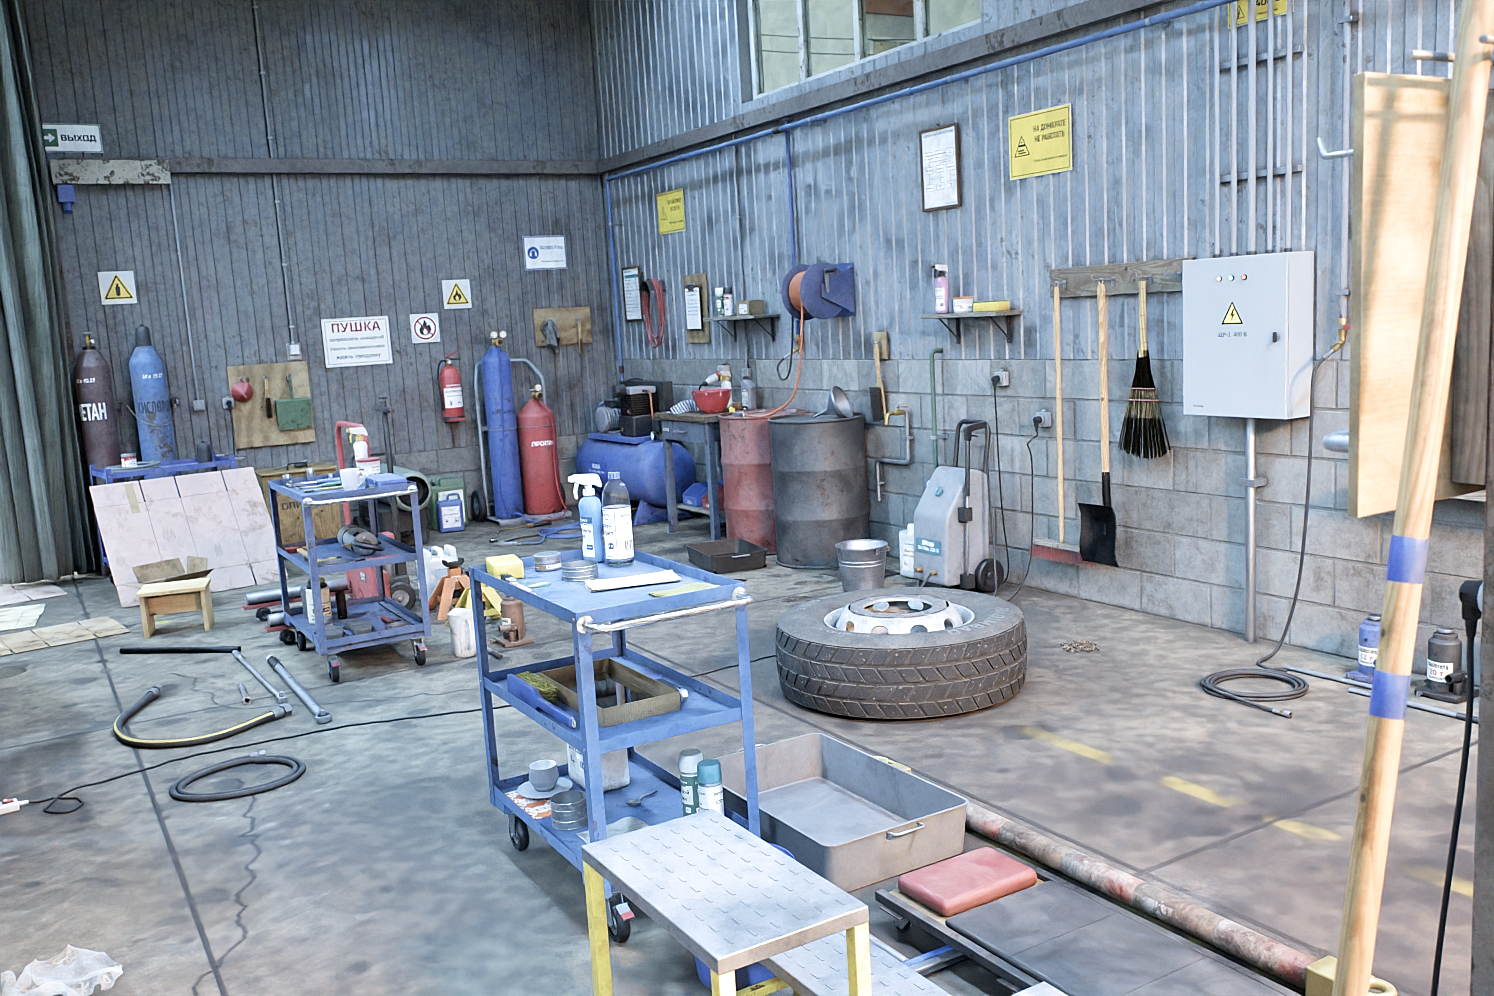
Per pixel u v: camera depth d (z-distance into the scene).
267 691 5.540
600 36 10.100
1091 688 4.884
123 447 8.822
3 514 8.120
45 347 8.188
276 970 3.079
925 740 4.417
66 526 8.386
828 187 7.693
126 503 7.799
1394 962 2.811
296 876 3.611
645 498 9.310
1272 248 5.112
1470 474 1.531
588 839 3.312
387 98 9.488
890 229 7.226
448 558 7.096
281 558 6.200
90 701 5.552
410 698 5.302
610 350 10.640
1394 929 2.953
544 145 10.151
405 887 3.496
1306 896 3.136
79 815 4.190
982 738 4.401
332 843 3.831
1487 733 1.550
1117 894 3.128
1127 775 3.986
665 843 2.468
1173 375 5.632
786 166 8.057
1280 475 5.220
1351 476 1.466
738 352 8.890
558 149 10.215
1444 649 4.501
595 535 3.678
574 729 3.199
